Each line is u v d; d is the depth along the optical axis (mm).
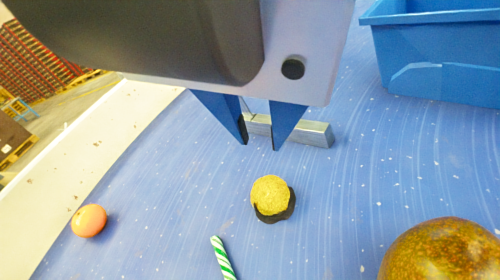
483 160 224
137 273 300
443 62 266
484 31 218
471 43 233
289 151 350
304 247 240
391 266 148
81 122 535
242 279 242
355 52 470
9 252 379
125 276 304
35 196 437
